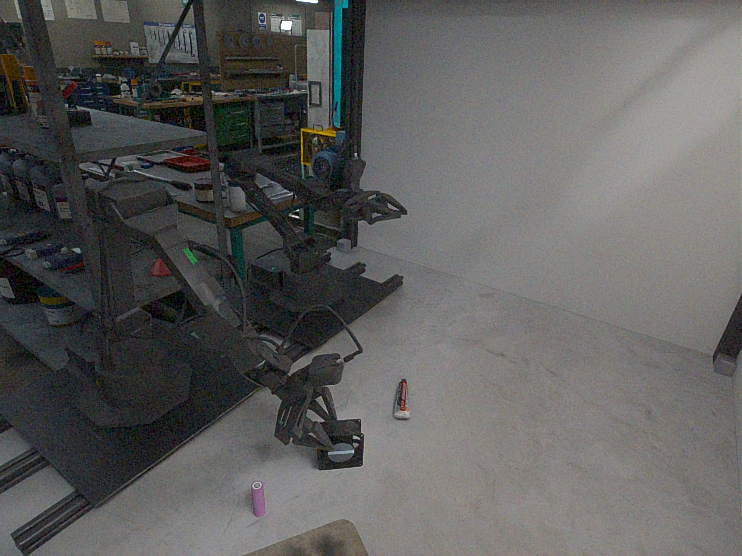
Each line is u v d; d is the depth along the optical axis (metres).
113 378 0.840
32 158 2.403
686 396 1.041
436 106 1.368
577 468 0.846
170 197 0.736
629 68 1.072
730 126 1.007
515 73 1.215
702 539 0.729
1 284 2.560
